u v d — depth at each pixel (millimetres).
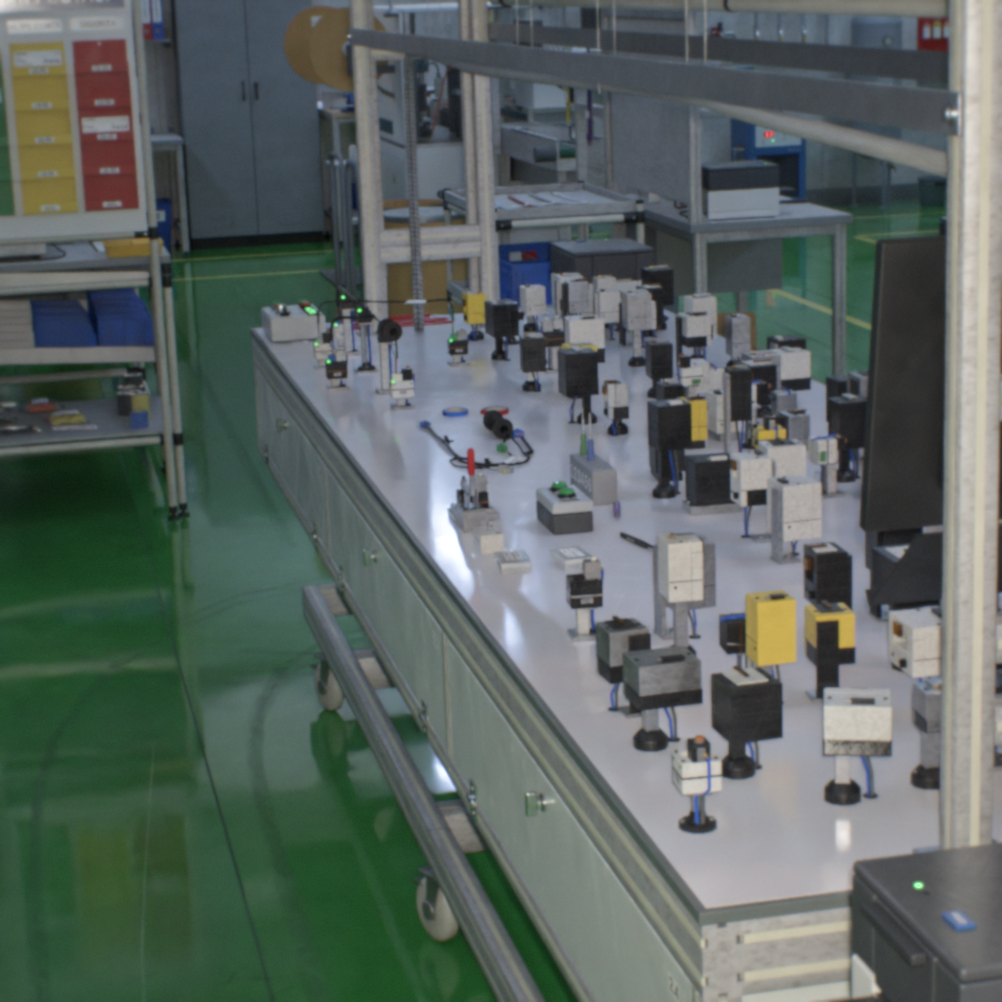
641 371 4959
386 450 4233
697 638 2978
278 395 5297
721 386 4556
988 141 2035
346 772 5097
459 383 4896
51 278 8117
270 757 5214
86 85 7178
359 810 4862
